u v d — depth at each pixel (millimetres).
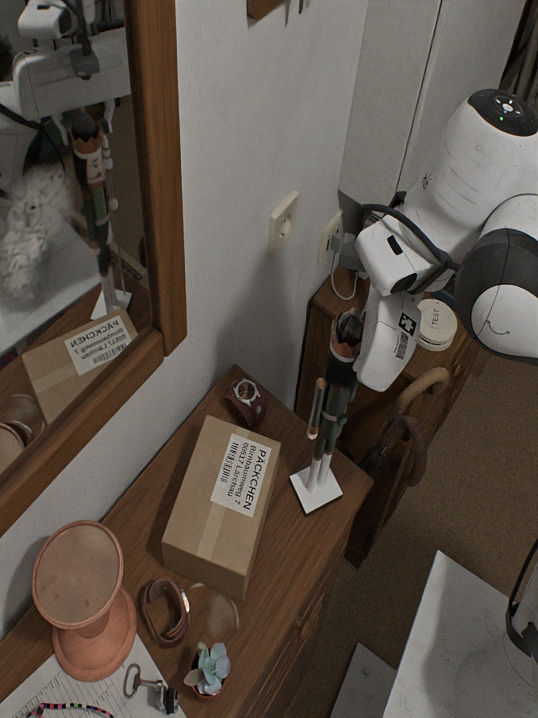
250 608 981
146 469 1094
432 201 652
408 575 1992
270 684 1162
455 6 1048
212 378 1217
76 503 980
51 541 842
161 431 1125
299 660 1336
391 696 1111
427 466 2205
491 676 1010
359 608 1925
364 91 1192
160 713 895
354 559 1970
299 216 1242
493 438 2287
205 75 798
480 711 1047
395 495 1800
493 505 2144
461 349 1627
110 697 901
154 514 1051
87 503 1009
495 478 2200
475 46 1252
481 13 1191
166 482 1083
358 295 1489
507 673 960
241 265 1114
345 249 749
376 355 717
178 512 968
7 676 905
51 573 819
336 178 1323
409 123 1163
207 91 816
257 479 1007
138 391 993
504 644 969
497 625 1191
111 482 1048
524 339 574
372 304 792
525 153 599
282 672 1208
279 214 1132
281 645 1064
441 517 2106
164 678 920
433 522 2094
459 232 660
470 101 614
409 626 1908
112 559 835
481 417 2332
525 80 1867
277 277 1279
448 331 1403
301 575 1015
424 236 663
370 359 722
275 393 1595
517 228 584
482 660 1057
